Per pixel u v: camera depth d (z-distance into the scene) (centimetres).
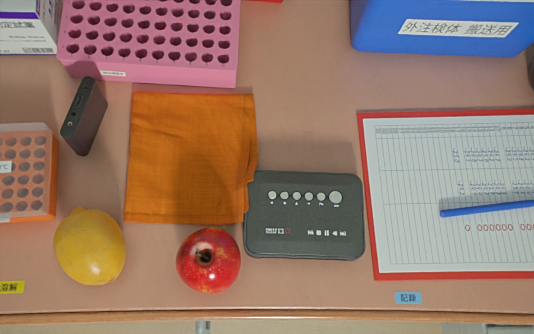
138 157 69.7
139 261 66.7
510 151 73.5
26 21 66.7
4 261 65.8
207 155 70.8
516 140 74.0
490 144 73.7
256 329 147.6
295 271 67.4
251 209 66.6
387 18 68.4
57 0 73.9
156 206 68.5
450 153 73.0
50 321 64.2
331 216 66.7
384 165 71.9
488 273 68.4
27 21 66.7
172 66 68.8
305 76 75.7
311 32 77.9
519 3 65.2
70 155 70.2
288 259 67.8
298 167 71.5
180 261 61.0
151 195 68.7
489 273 68.4
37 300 64.7
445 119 74.4
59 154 70.2
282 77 75.4
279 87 74.9
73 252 59.8
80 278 60.8
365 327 149.4
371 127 73.5
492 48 75.4
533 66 75.5
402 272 67.8
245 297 66.1
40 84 73.0
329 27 78.3
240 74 75.2
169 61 68.9
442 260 68.5
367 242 69.0
